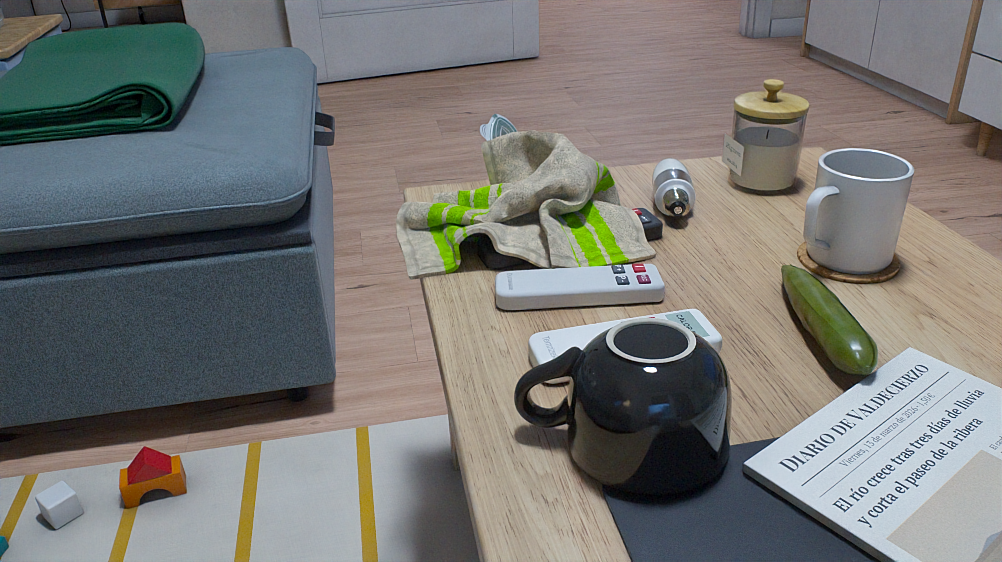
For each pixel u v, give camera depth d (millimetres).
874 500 478
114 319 1110
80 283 1075
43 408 1153
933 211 1865
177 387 1180
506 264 774
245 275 1118
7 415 1146
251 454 1180
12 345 1097
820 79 2869
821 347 616
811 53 3142
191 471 1151
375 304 1564
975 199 1918
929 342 645
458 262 768
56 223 1031
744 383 605
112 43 1452
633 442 483
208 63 1550
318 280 1150
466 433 564
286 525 1055
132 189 1048
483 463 537
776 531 471
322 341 1193
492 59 3178
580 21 3868
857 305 699
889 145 2259
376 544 1023
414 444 1191
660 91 2786
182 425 1253
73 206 1031
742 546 462
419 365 1379
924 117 2468
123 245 1087
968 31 2275
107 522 1067
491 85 2913
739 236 824
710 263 774
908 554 441
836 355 593
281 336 1175
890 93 2699
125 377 1156
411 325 1499
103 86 1232
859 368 577
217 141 1157
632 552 461
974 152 2194
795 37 3459
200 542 1032
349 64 2991
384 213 1943
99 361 1135
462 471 551
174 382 1175
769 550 459
